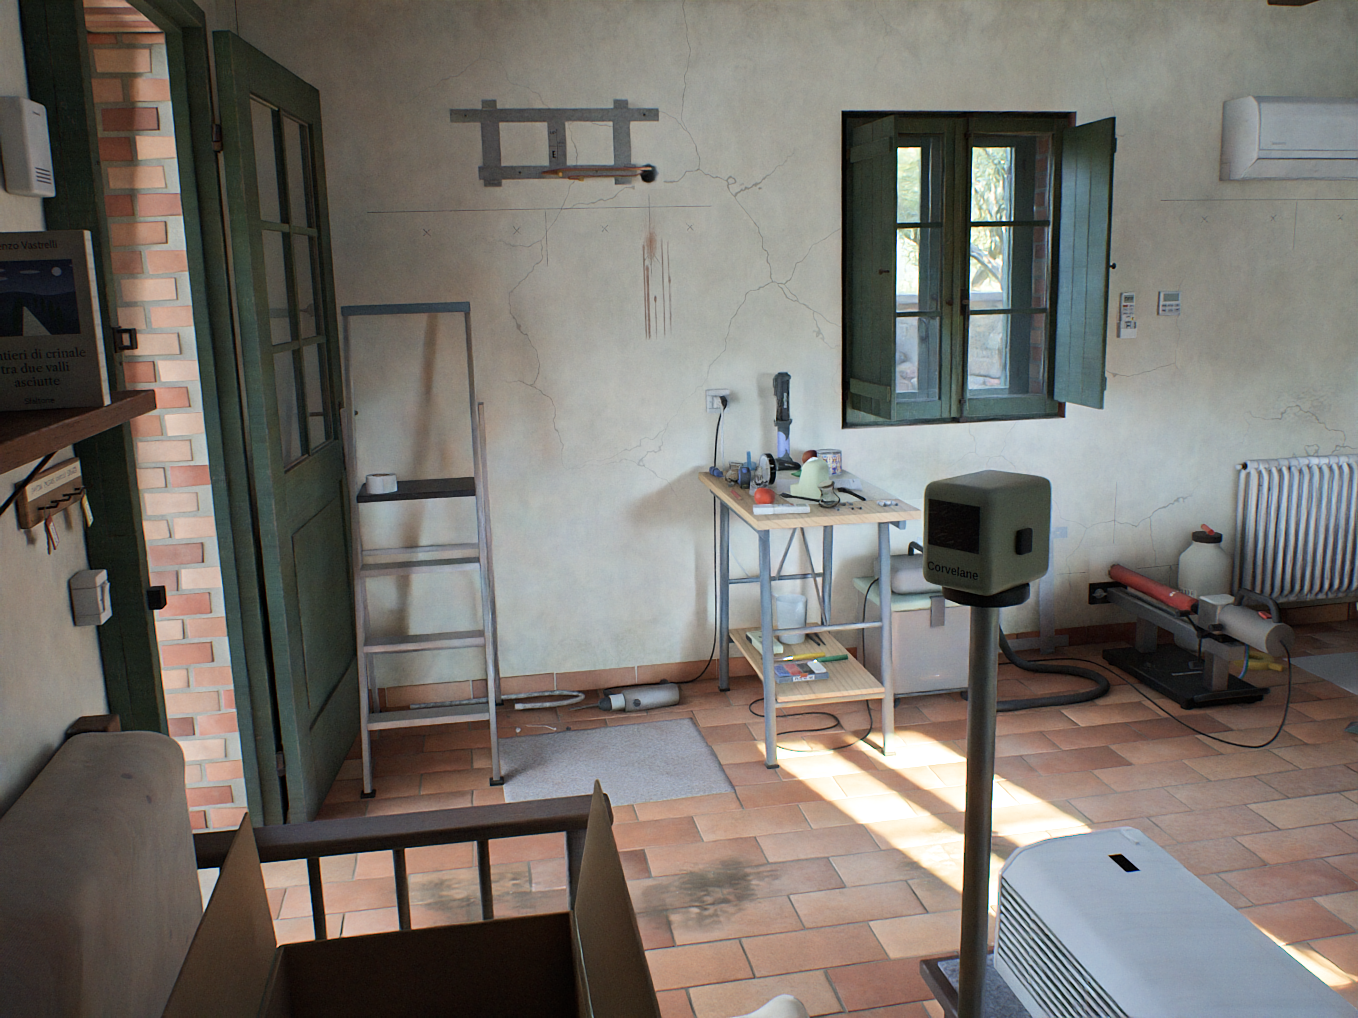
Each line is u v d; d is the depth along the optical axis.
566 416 4.002
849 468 4.228
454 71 3.717
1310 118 4.070
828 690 3.503
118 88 2.666
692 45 3.837
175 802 1.712
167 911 1.635
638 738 3.744
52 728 1.739
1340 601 4.738
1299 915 2.614
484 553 3.517
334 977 1.389
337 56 3.645
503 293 3.883
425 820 1.951
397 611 4.027
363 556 3.968
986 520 0.858
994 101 4.060
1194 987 1.330
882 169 3.747
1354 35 4.261
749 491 3.663
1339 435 4.582
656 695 3.977
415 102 3.714
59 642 1.791
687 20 3.819
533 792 3.370
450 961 1.412
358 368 3.844
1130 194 4.221
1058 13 4.041
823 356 4.127
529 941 1.426
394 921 2.707
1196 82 4.183
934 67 3.998
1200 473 4.500
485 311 3.884
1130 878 1.569
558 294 3.916
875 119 4.011
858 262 4.015
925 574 0.910
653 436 4.072
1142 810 3.151
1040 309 4.270
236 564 2.942
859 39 3.932
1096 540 4.471
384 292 3.812
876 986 2.410
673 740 3.721
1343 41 4.257
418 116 3.724
